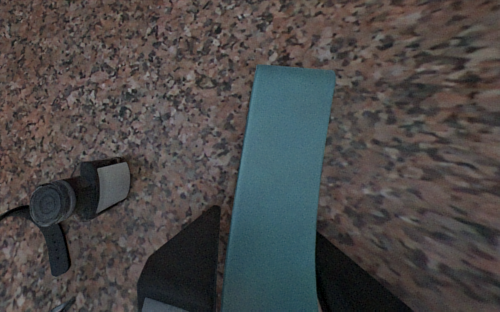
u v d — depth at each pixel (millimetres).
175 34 196
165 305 91
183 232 120
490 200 144
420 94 151
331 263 110
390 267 148
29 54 236
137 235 187
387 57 156
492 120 146
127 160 196
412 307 147
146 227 186
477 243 144
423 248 146
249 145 112
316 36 167
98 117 208
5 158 230
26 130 227
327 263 109
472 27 151
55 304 200
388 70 155
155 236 183
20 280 211
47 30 233
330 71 110
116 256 190
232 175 172
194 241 114
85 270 196
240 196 111
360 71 158
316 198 103
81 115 213
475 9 152
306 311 102
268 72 114
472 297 144
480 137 146
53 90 224
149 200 187
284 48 172
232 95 178
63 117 218
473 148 146
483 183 144
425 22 155
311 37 168
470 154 146
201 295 89
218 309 167
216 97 181
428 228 146
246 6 182
